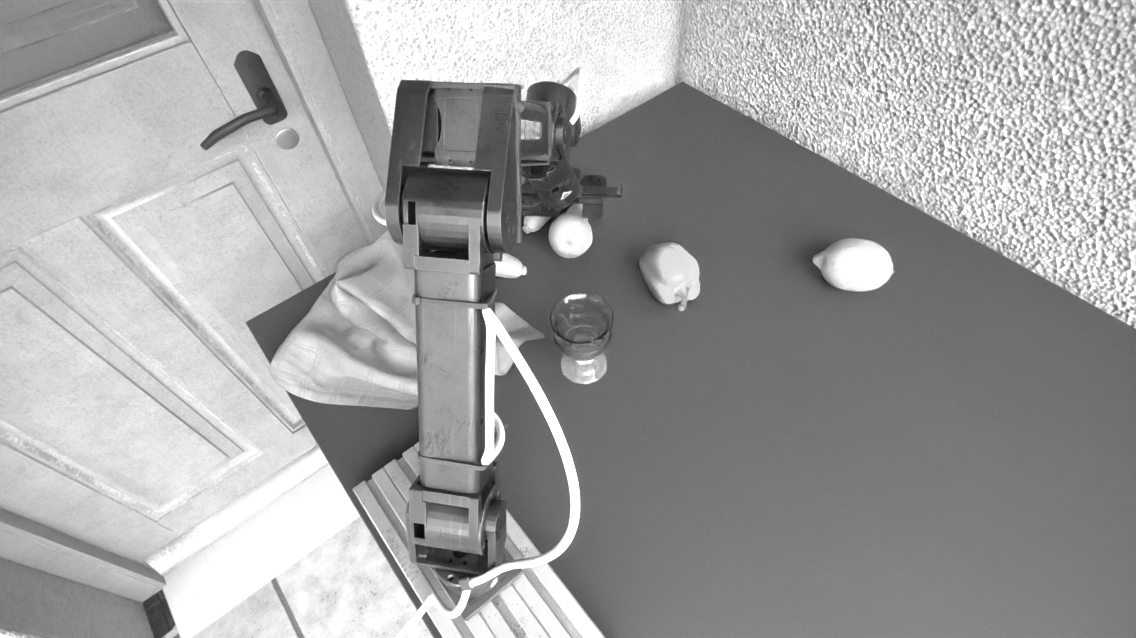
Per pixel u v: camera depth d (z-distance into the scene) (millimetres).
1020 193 826
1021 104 765
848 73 933
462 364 429
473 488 462
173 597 1439
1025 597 570
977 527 613
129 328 1027
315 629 1383
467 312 416
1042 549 596
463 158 418
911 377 726
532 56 965
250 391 1300
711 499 647
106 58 786
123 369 1075
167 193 942
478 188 389
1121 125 693
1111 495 624
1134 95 669
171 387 1178
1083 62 690
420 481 473
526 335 776
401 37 801
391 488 633
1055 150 763
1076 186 766
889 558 599
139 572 1377
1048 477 640
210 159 947
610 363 763
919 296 802
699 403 721
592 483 666
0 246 826
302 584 1448
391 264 871
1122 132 696
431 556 516
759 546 614
